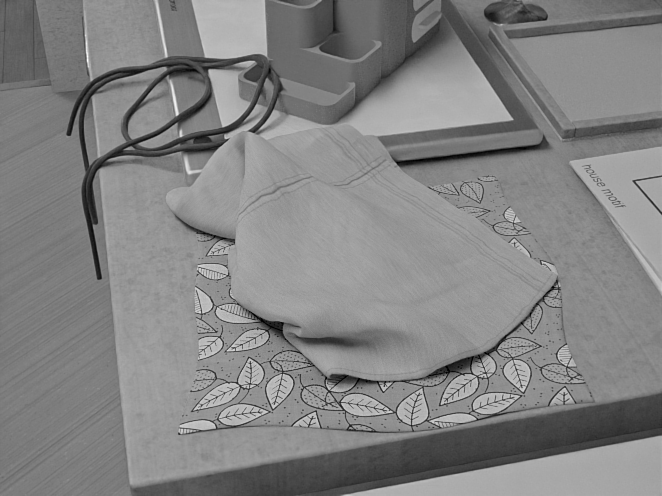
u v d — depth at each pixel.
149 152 0.914
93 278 2.143
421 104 0.962
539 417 0.694
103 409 1.857
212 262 0.817
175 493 0.658
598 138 0.956
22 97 2.723
